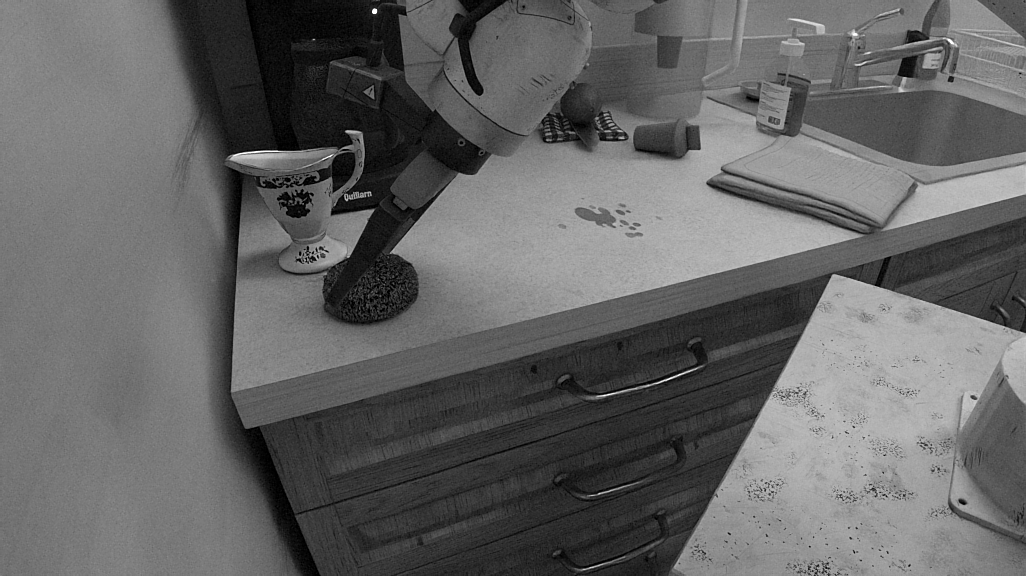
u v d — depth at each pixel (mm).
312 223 533
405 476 567
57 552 166
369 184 650
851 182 653
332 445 522
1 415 155
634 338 598
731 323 638
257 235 620
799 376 428
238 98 833
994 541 296
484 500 634
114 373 252
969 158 1132
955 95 1130
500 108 365
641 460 719
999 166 754
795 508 329
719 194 680
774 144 762
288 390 420
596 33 1007
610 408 631
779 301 656
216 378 455
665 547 855
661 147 787
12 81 198
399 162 686
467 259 560
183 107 549
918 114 1171
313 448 506
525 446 611
